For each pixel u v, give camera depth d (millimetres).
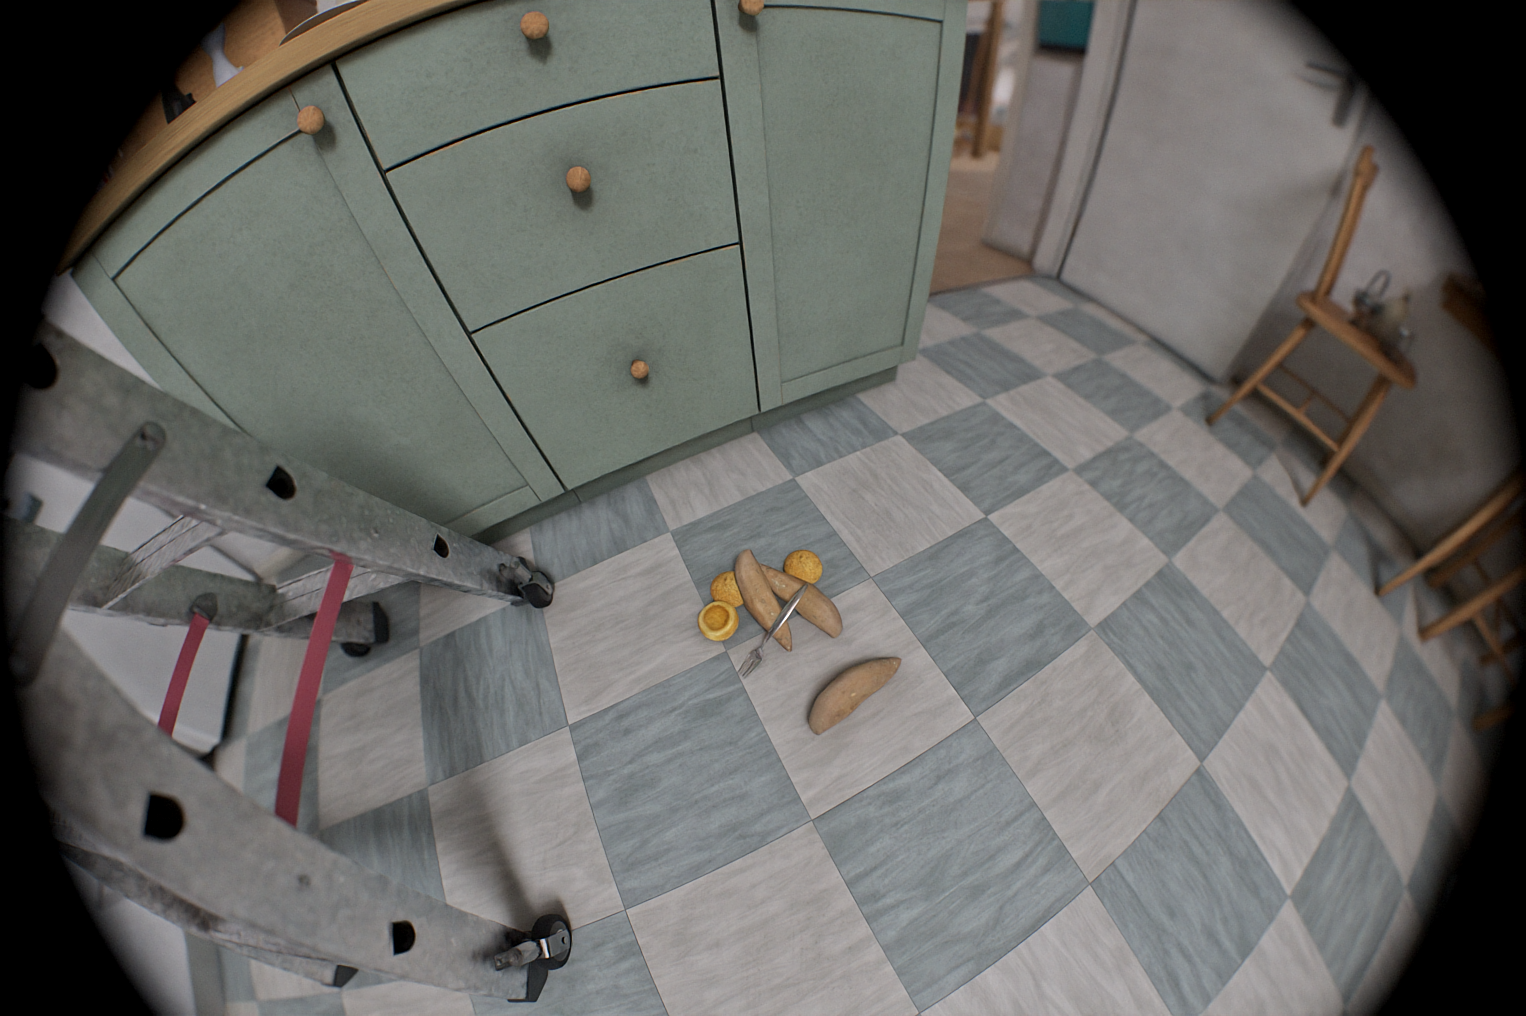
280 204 272
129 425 139
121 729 110
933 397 1059
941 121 545
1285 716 505
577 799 583
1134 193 1023
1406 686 444
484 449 671
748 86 424
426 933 295
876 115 514
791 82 439
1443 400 432
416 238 404
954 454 931
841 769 585
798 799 566
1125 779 517
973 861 492
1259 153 582
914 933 450
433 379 541
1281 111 449
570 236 491
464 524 752
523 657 728
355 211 330
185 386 315
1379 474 700
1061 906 437
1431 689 413
